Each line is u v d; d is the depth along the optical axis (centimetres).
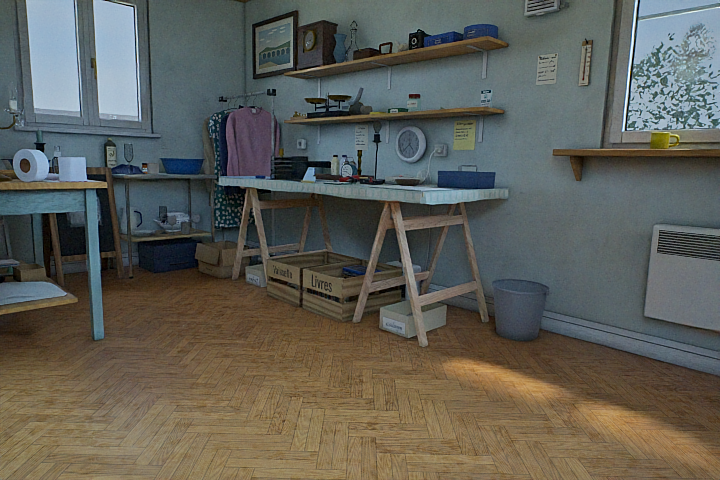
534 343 244.9
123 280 349.2
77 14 351.1
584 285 249.1
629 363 222.7
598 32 233.9
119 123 379.6
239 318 272.2
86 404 174.1
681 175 215.2
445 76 296.6
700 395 192.7
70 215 333.8
